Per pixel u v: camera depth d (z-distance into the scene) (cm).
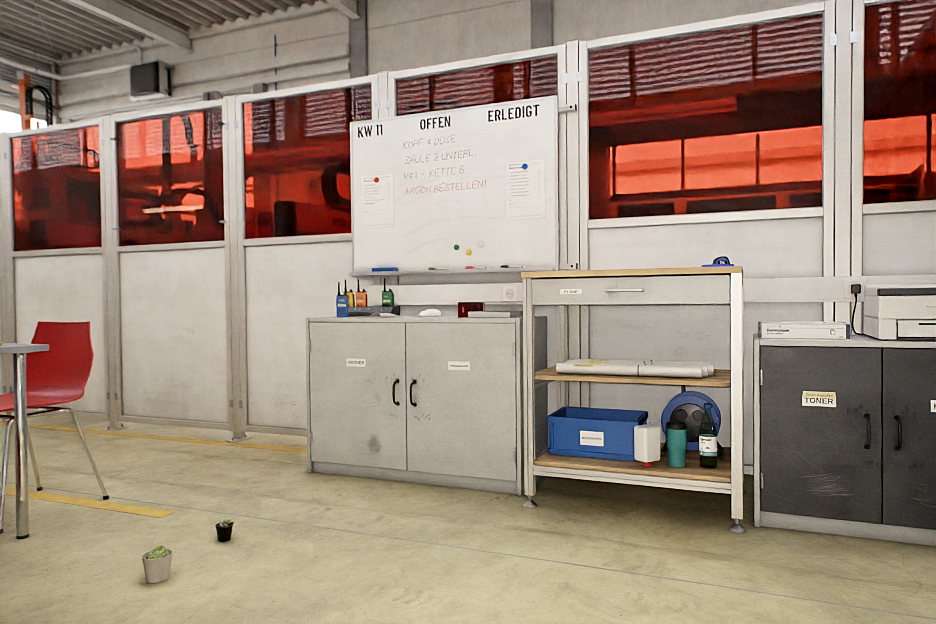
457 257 360.4
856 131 290.9
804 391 249.6
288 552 235.7
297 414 411.1
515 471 301.0
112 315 468.0
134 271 461.4
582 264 338.6
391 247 376.0
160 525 266.0
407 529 257.9
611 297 268.2
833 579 209.5
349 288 394.6
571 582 208.4
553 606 192.3
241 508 286.6
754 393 256.3
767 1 859.3
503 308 357.5
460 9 1023.7
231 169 424.5
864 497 243.0
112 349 468.7
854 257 292.2
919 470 236.4
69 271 486.2
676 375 271.4
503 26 997.5
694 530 254.1
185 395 445.9
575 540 244.5
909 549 234.0
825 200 296.0
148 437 439.9
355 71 1090.1
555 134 337.6
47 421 505.2
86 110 1325.0
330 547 240.0
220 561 228.3
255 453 390.2
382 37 1077.3
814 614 186.6
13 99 1288.2
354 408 333.2
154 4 1114.8
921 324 239.3
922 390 235.5
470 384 308.6
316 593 202.5
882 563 221.9
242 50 1181.8
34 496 308.2
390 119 374.2
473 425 308.5
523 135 344.6
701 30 314.9
